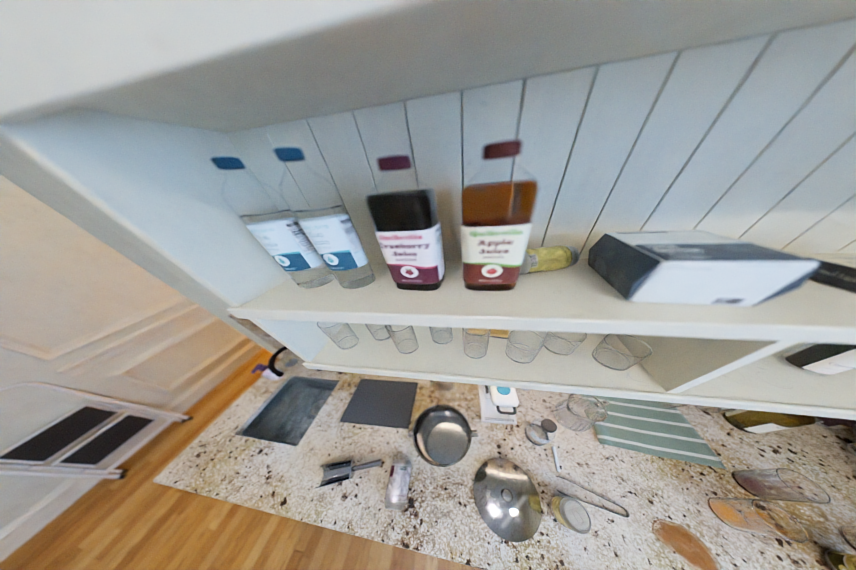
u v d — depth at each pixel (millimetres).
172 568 976
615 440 663
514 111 294
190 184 323
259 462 703
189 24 120
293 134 354
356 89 255
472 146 331
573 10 162
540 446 672
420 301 352
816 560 444
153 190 285
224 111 280
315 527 1054
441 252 359
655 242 295
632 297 291
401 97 292
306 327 556
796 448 611
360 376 986
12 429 1076
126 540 1073
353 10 108
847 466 568
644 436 667
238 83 216
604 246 355
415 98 300
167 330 1618
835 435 630
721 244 268
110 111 248
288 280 494
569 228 409
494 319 291
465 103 295
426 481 619
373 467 661
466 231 283
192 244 326
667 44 223
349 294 399
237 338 2115
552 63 239
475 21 163
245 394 953
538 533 511
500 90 280
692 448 628
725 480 565
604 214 380
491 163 345
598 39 202
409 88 266
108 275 1357
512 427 729
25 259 1103
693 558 460
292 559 968
